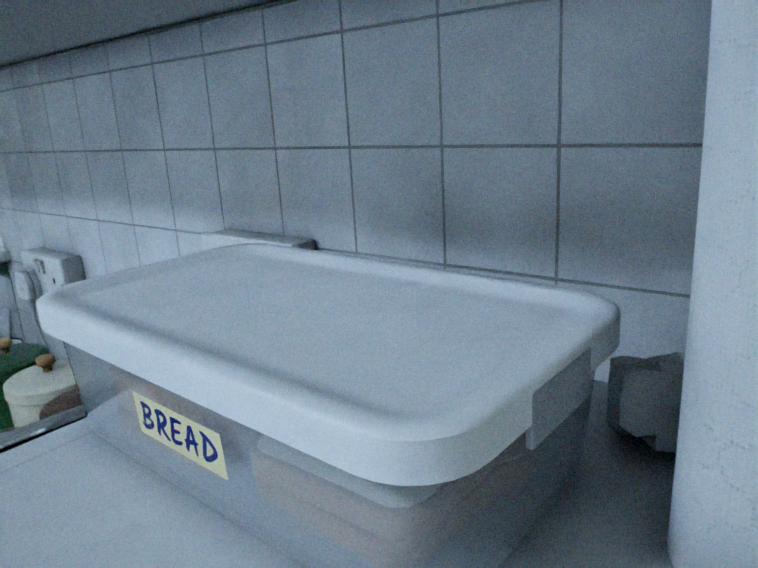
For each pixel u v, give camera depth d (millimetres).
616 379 312
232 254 437
